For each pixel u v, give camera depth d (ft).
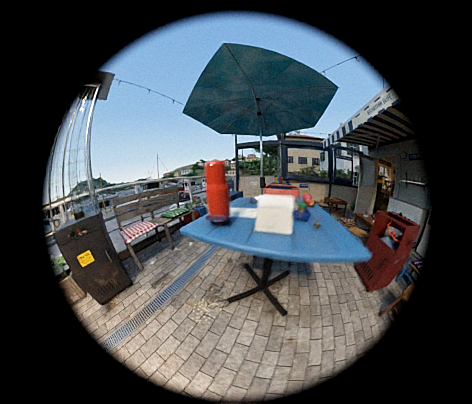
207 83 2.187
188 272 3.023
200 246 4.603
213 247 4.557
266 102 4.158
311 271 2.703
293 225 1.245
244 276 2.980
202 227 1.289
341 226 1.029
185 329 1.175
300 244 0.848
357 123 2.121
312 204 1.952
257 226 1.166
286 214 1.014
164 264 3.201
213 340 1.036
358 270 1.730
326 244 0.765
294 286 2.328
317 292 1.872
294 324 1.227
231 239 1.023
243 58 1.129
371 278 0.982
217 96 3.296
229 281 2.794
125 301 1.160
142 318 0.993
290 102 3.441
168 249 4.153
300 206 1.358
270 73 1.732
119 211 2.600
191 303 1.930
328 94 1.665
